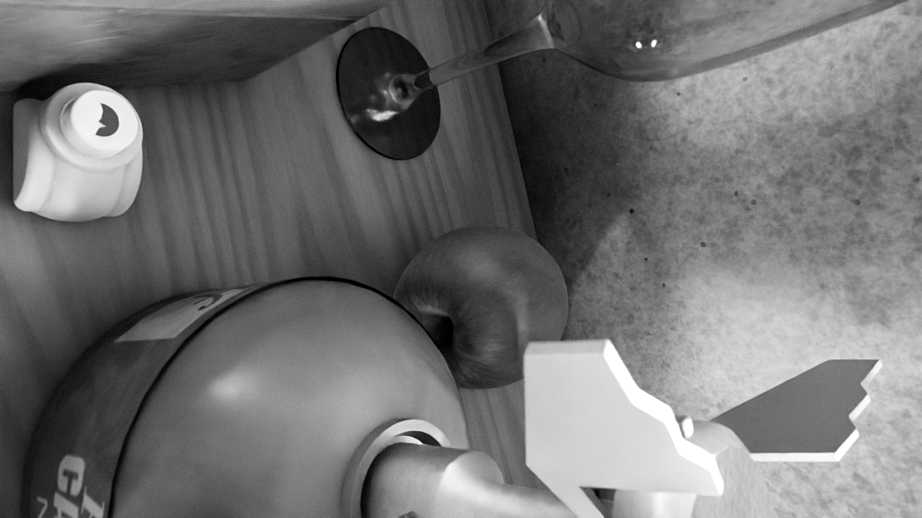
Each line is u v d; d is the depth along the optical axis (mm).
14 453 183
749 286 302
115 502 143
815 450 124
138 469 144
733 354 314
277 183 251
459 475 142
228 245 234
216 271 230
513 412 333
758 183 291
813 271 284
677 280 324
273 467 145
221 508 143
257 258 241
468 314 240
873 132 260
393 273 287
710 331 319
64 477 163
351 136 279
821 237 279
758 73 281
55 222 196
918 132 251
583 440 88
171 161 223
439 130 318
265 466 145
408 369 174
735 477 112
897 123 254
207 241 229
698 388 329
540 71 348
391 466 152
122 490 144
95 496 148
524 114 360
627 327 347
